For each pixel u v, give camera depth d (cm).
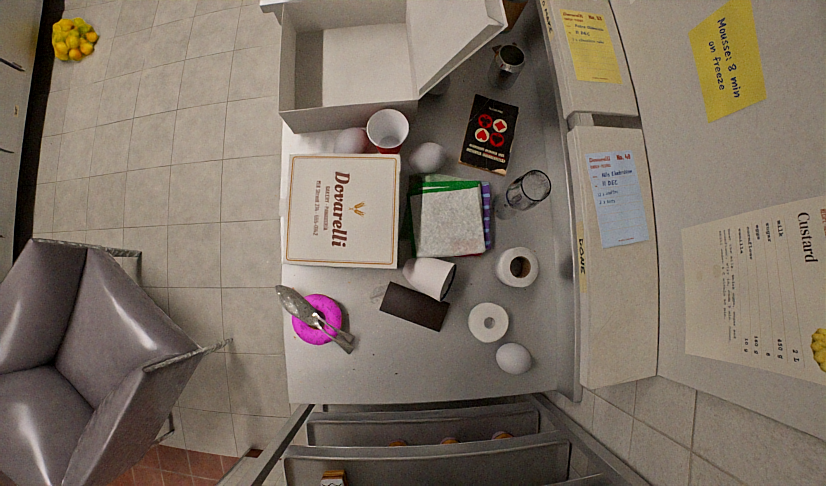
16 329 103.4
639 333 44.9
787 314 24.5
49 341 114.5
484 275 83.4
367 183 74.0
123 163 178.0
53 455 98.7
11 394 102.8
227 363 168.9
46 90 183.0
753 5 25.7
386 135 85.7
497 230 84.3
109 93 182.1
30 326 106.3
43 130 180.4
